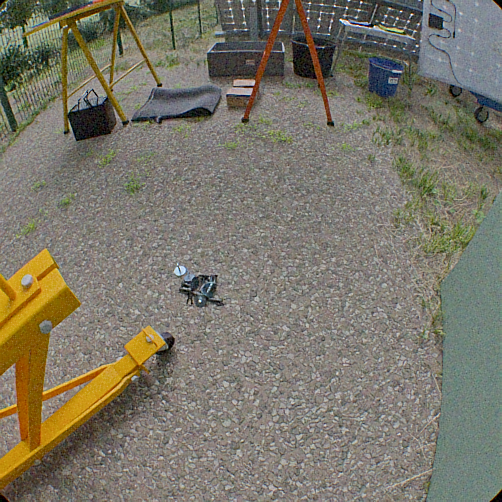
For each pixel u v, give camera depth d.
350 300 0.903
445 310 0.813
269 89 1.954
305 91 1.937
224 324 0.866
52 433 0.552
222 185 1.259
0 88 1.606
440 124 1.732
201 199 1.206
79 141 1.622
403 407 0.676
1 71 5.512
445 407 0.620
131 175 1.337
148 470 0.591
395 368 0.752
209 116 1.685
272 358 0.797
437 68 1.735
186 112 1.684
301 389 0.737
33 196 1.299
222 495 0.557
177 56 2.588
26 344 0.361
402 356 0.773
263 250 1.035
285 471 0.597
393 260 0.994
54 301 0.379
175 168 1.351
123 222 1.140
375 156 1.404
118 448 0.622
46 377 0.731
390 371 0.746
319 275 0.966
